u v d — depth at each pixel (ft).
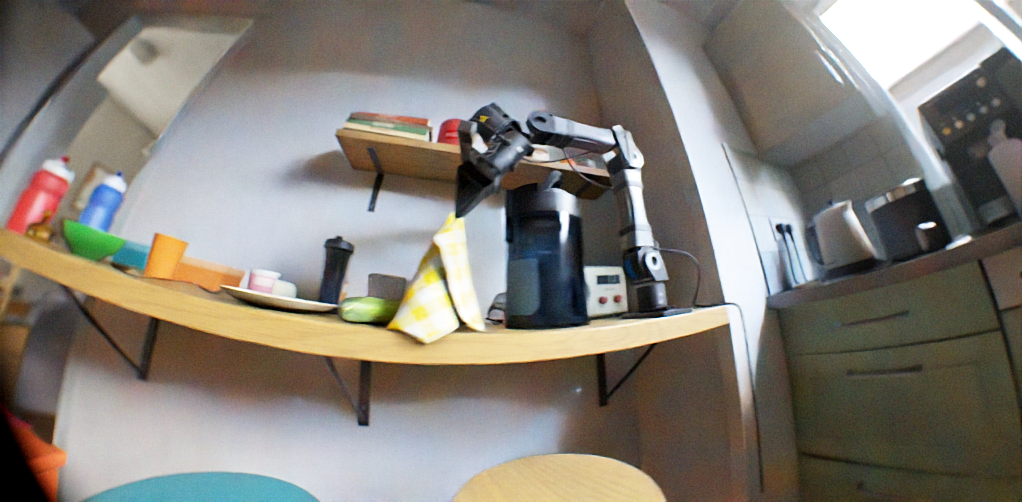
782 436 1.427
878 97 2.538
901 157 2.065
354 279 2.071
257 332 0.657
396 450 1.530
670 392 2.110
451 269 1.168
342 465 1.289
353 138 2.047
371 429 1.541
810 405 1.452
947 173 1.342
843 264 1.806
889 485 0.676
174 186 1.500
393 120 2.272
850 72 2.690
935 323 0.855
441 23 4.055
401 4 3.938
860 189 2.531
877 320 1.161
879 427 0.929
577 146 2.132
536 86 4.141
